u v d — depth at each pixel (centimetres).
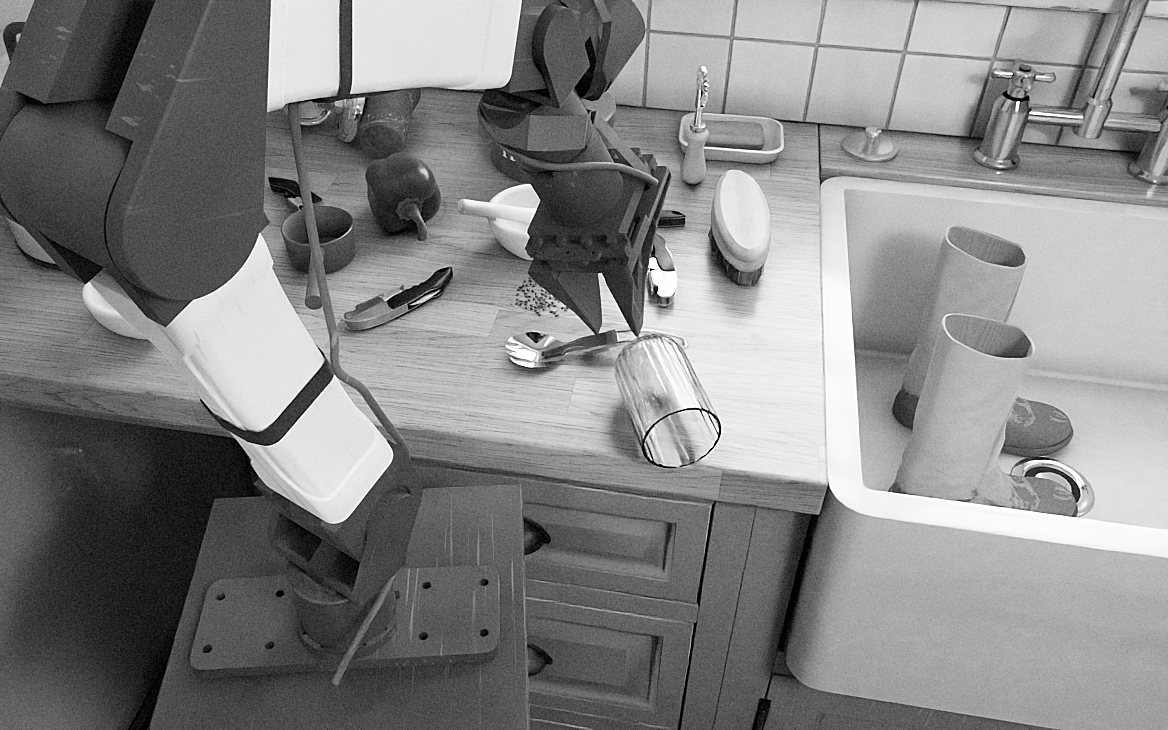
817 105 120.2
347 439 52.4
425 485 89.3
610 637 101.4
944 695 89.1
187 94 33.5
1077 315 117.7
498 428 80.1
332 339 48.6
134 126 33.6
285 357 46.1
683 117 118.2
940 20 111.0
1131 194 110.1
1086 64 111.7
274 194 107.4
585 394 83.4
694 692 104.2
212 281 37.6
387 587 59.4
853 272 119.3
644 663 103.8
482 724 59.7
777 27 114.8
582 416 81.3
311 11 39.3
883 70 115.9
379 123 110.2
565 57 54.6
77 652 137.7
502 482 87.1
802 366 86.6
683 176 109.4
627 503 86.0
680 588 92.7
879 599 81.5
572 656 104.3
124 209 33.3
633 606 96.0
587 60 56.8
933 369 91.9
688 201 107.6
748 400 83.1
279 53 38.0
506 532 71.2
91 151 34.6
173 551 160.5
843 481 77.5
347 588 57.4
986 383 89.5
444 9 46.5
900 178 113.5
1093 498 107.7
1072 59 111.3
